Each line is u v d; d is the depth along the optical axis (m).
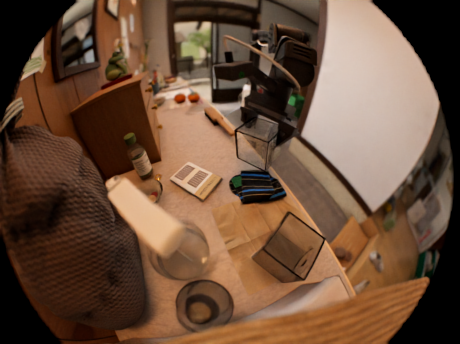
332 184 1.330
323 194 1.406
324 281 0.122
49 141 0.064
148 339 0.101
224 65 0.149
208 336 0.051
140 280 0.156
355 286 0.506
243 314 0.160
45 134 0.057
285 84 0.194
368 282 0.465
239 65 0.146
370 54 0.349
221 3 1.231
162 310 0.155
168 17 1.218
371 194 0.850
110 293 0.082
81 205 0.091
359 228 0.951
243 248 0.237
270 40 0.179
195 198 0.310
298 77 0.160
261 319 0.059
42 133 0.052
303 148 1.633
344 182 1.154
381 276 0.462
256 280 0.199
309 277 0.193
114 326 0.064
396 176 0.551
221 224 0.270
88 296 0.055
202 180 0.332
